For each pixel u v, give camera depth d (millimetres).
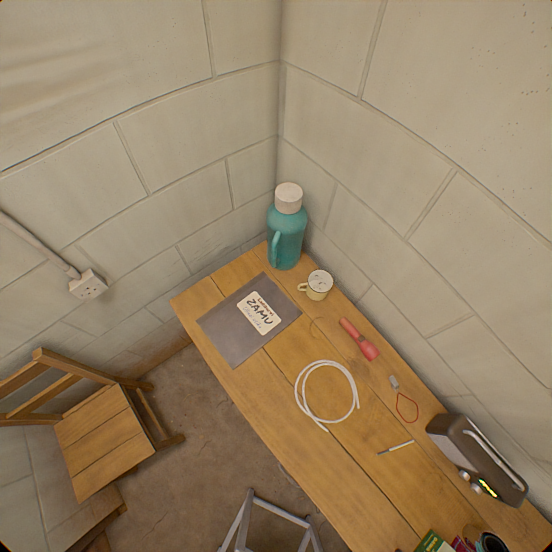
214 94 521
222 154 678
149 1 319
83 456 887
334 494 635
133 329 1035
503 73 253
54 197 450
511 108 265
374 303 838
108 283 748
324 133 590
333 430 727
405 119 401
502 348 470
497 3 228
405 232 563
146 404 1215
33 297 574
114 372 1200
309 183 766
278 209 720
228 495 1184
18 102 312
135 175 554
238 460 1279
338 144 576
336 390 784
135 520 1096
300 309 907
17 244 456
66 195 466
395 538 577
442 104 332
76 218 522
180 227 790
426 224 500
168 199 677
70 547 834
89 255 623
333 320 890
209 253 999
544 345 384
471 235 420
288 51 503
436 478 645
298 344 852
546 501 583
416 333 725
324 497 631
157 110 469
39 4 264
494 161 317
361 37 361
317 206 803
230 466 1261
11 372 696
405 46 319
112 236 636
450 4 255
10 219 402
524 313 391
